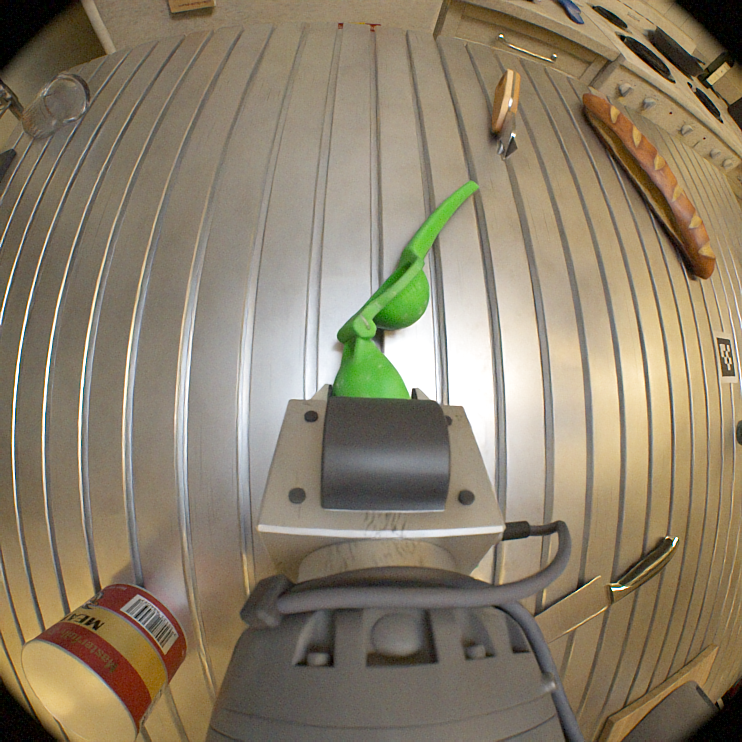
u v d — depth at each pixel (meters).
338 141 0.265
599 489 0.249
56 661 0.087
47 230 0.215
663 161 0.279
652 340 0.283
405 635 0.058
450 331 0.250
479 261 0.263
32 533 0.176
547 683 0.053
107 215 0.227
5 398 0.189
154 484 0.204
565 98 0.338
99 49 0.559
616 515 0.248
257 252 0.252
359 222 0.254
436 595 0.062
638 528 0.249
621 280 0.287
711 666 0.240
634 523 0.250
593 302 0.276
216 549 0.204
